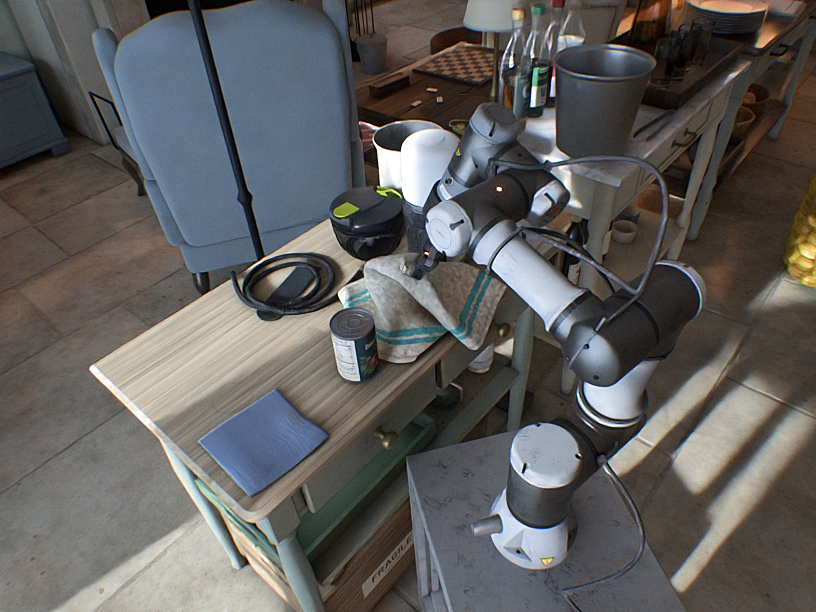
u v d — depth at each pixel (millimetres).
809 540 1458
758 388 1834
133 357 977
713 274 2267
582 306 595
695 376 1888
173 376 939
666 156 1583
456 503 914
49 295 2403
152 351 985
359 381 900
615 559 833
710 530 1497
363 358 870
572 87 1249
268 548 1059
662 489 1594
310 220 2077
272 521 828
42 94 3204
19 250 2673
